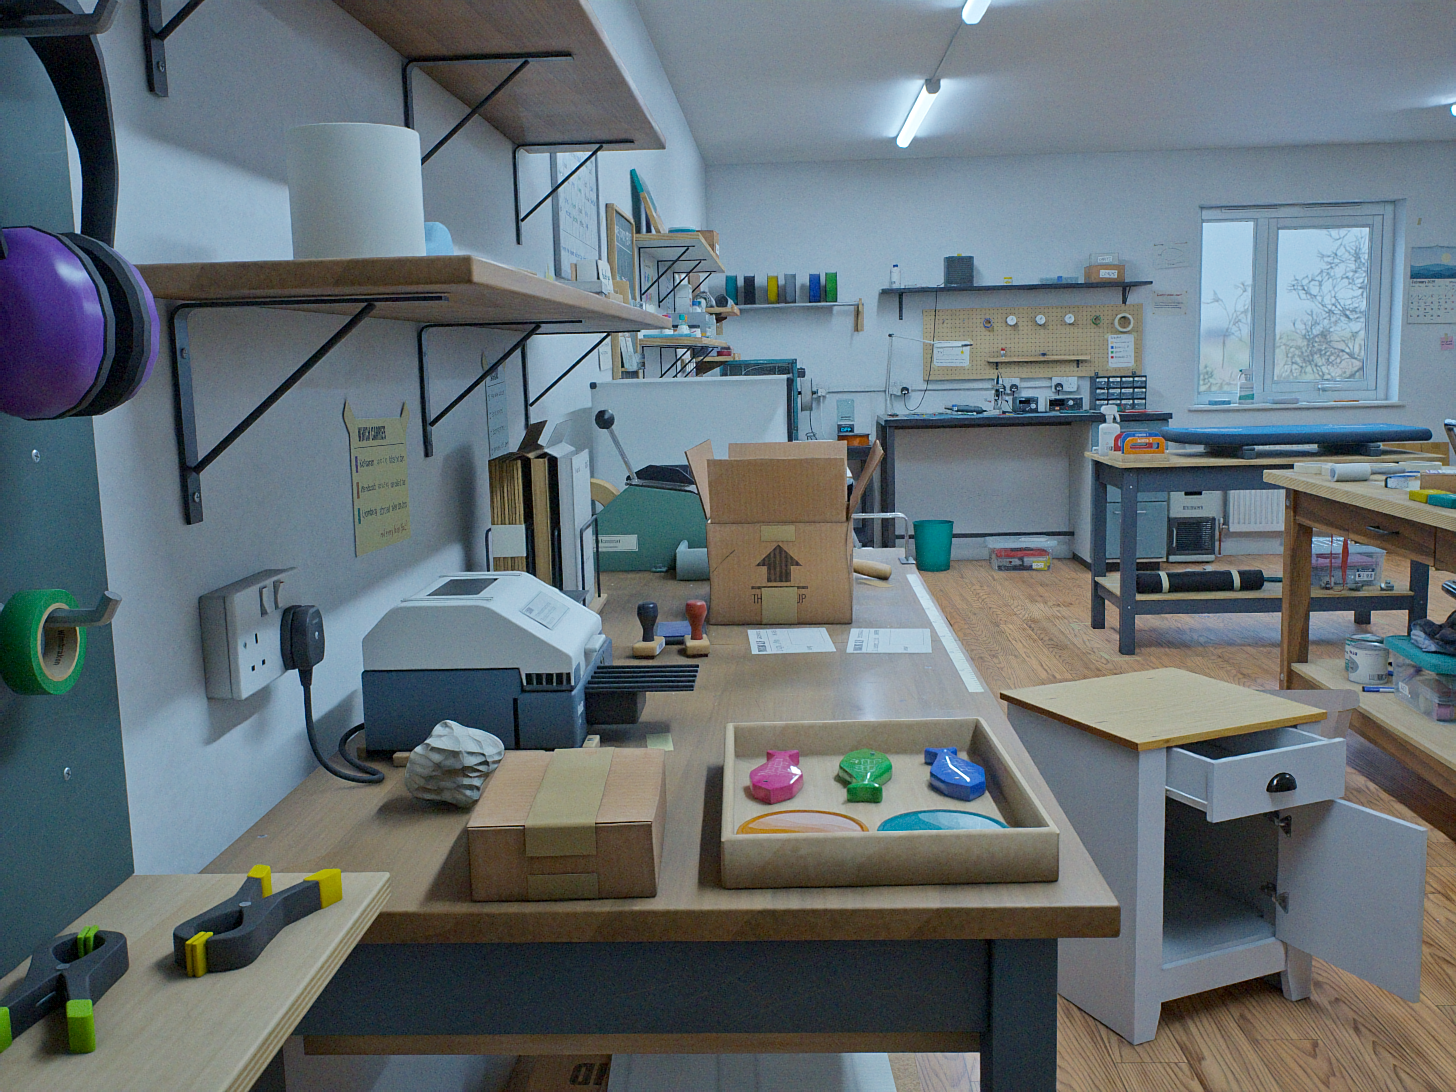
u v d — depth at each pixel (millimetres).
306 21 1338
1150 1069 2409
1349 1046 2470
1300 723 2549
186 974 745
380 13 1456
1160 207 8017
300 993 725
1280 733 2562
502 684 1254
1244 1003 2641
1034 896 921
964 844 940
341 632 1406
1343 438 5533
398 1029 986
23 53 783
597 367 3338
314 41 1360
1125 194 8014
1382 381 8257
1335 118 6992
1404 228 7990
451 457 1878
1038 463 8261
